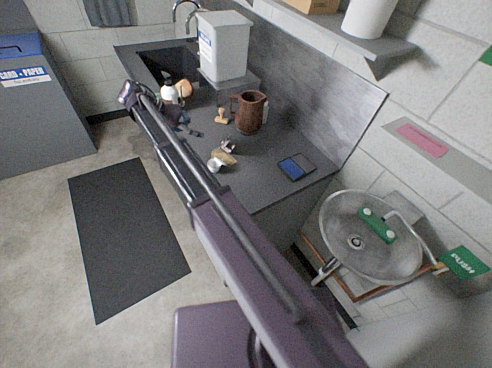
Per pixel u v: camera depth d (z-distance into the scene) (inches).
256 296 13.72
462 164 23.33
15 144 66.66
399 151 30.34
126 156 82.80
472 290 28.79
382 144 31.99
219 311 18.38
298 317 12.21
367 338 41.37
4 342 47.43
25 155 70.14
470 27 20.91
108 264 58.91
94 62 77.64
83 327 50.33
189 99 47.35
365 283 45.13
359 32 23.88
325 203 29.41
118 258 60.09
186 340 16.98
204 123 43.49
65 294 53.91
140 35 79.34
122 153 83.51
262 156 39.45
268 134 43.37
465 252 22.31
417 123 27.36
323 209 28.78
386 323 41.52
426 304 35.13
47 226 63.69
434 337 26.37
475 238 26.50
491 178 22.42
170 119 30.49
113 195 71.88
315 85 37.56
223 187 18.51
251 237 16.10
